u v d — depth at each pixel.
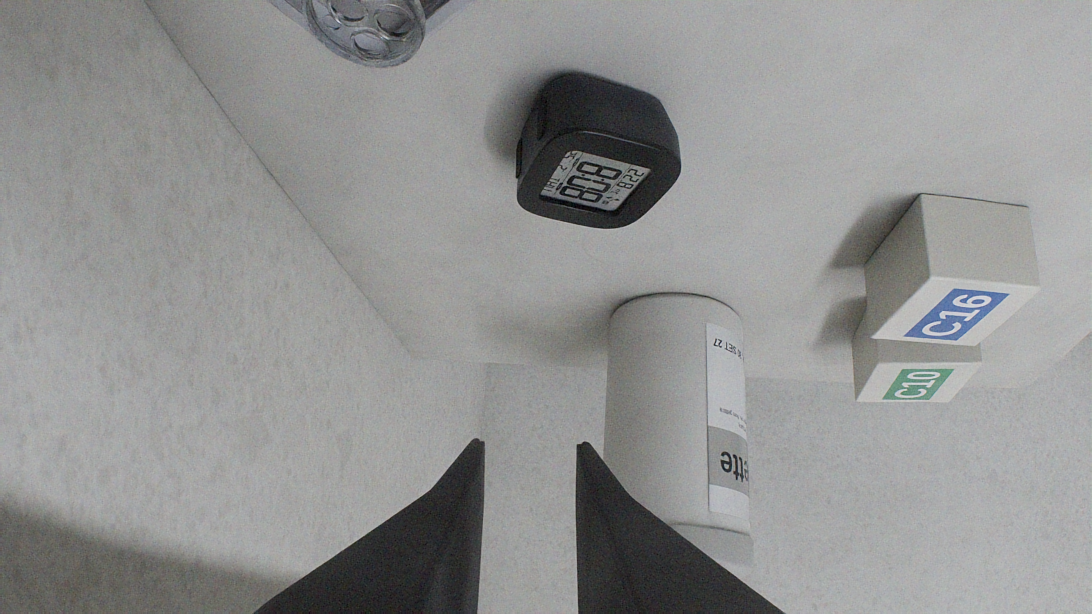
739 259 0.478
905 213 0.406
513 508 1.042
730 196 0.412
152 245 0.336
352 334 0.580
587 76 0.335
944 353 0.477
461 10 0.290
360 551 0.095
